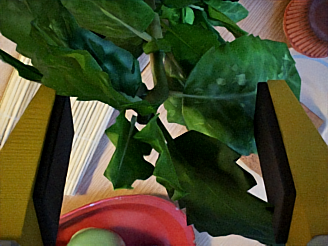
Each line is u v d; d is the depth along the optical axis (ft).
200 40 0.475
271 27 2.138
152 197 2.197
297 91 0.429
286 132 0.329
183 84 0.467
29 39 0.325
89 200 2.155
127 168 0.302
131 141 0.320
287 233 0.311
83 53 0.271
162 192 2.296
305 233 0.274
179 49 0.473
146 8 0.414
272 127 0.336
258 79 0.400
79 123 1.945
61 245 2.194
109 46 0.306
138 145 0.322
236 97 0.395
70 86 0.323
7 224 0.270
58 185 0.331
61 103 0.355
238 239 2.647
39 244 0.304
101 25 0.441
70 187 2.036
